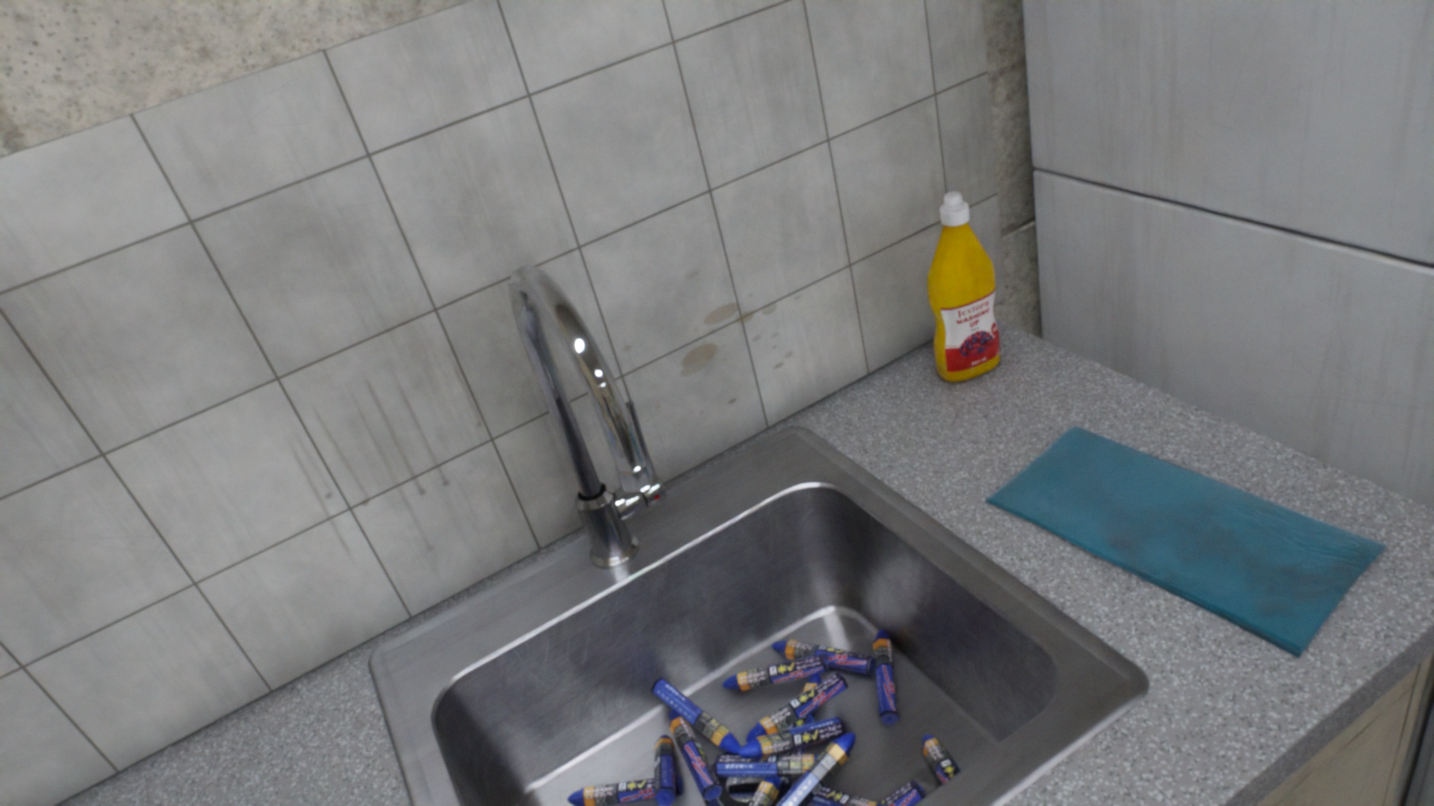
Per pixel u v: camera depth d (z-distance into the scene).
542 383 0.870
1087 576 0.815
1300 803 0.821
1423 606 0.710
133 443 0.787
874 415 1.092
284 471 0.858
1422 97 0.734
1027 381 1.076
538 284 0.715
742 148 0.963
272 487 0.858
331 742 0.860
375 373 0.865
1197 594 0.766
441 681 0.891
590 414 0.993
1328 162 0.822
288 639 0.921
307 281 0.807
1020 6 1.080
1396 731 0.878
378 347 0.858
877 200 1.071
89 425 0.765
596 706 0.983
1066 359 1.094
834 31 0.964
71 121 0.694
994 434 1.010
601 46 0.854
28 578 0.786
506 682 0.922
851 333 1.126
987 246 1.182
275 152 0.758
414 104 0.796
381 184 0.807
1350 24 0.757
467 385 0.914
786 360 1.093
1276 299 0.928
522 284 0.733
